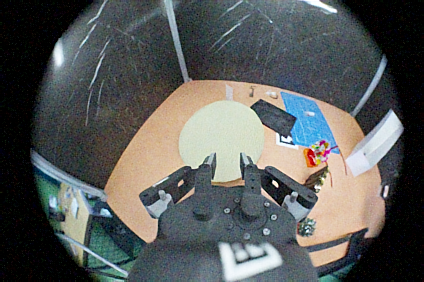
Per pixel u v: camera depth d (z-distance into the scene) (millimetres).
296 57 397
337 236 103
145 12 194
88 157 210
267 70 546
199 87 672
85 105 173
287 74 512
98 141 254
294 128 388
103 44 137
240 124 284
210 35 447
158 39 372
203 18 353
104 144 284
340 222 129
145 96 459
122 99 333
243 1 226
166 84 586
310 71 418
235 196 63
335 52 227
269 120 413
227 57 555
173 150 376
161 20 306
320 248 101
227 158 257
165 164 343
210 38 465
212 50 534
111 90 266
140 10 165
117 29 147
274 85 613
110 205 234
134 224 208
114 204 240
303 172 276
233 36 427
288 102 504
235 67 601
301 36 281
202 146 290
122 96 328
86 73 134
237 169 236
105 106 260
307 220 149
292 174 280
